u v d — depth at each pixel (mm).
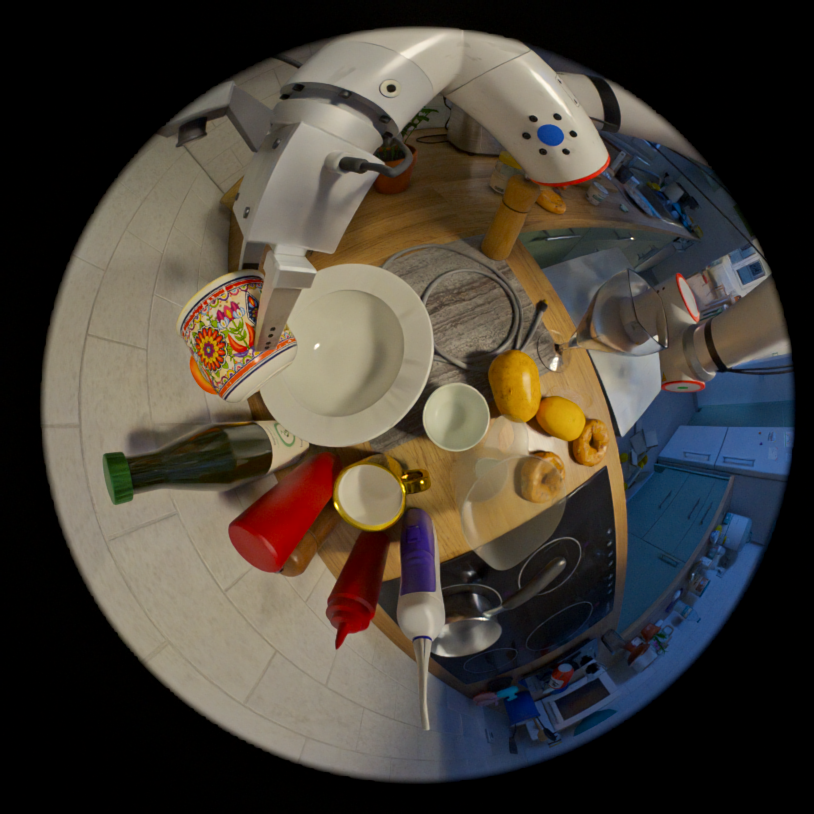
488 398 324
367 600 167
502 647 298
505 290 328
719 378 782
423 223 338
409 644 306
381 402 251
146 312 119
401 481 236
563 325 330
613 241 550
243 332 114
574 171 66
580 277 400
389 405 246
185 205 149
